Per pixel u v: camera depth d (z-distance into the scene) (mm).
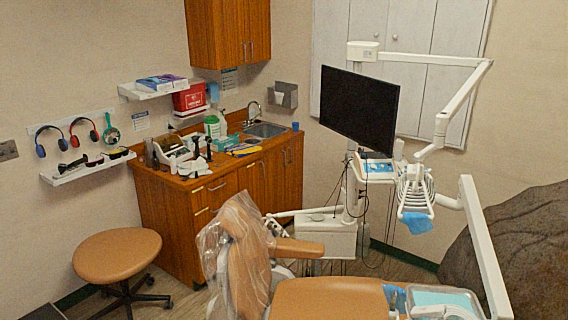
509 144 2425
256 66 3486
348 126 2129
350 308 2034
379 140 1934
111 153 2644
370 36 2696
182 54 2973
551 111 2234
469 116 2469
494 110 2415
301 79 3232
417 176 1493
